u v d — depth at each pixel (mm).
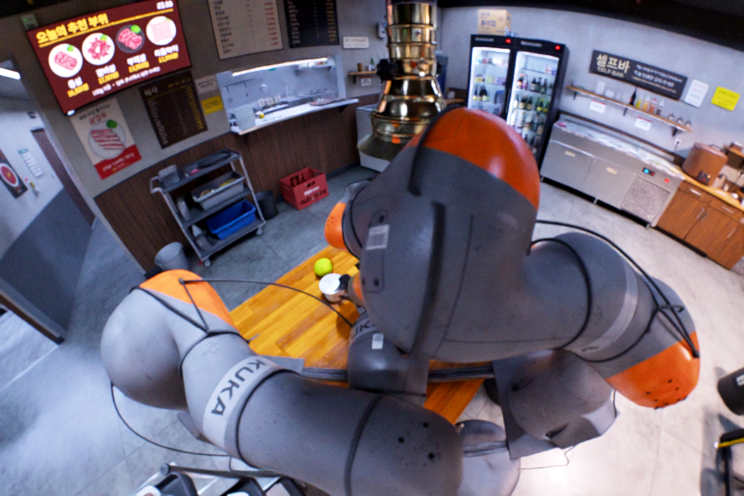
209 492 766
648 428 789
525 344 170
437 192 148
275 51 1877
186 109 1588
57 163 2225
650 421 812
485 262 144
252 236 2341
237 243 2270
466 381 614
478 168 143
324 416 189
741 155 1098
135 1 826
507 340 165
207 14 1261
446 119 171
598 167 2325
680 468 556
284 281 924
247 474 554
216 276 1936
